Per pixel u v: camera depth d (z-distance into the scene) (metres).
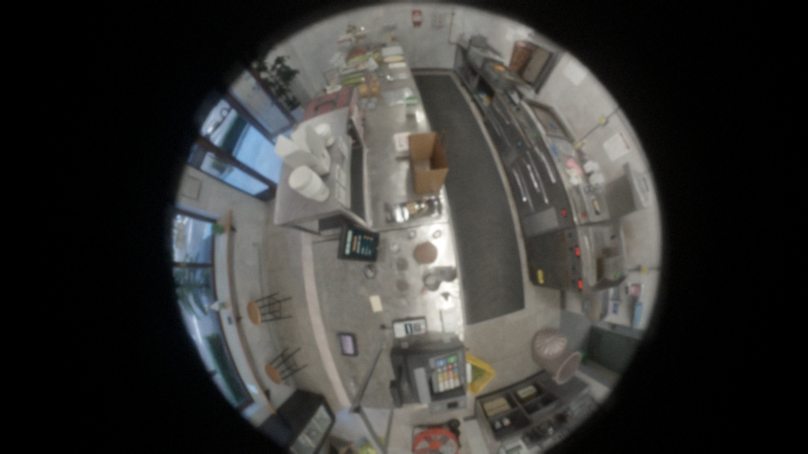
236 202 1.219
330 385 1.539
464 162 1.923
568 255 1.040
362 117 0.952
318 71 1.663
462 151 1.948
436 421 1.463
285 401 1.081
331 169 0.541
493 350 1.628
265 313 1.387
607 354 1.016
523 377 1.550
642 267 0.454
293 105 1.673
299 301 1.695
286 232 1.806
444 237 0.889
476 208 1.844
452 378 0.653
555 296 1.703
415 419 1.472
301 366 1.564
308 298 0.841
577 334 1.605
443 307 0.842
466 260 1.770
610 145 0.597
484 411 1.286
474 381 1.467
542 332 1.549
